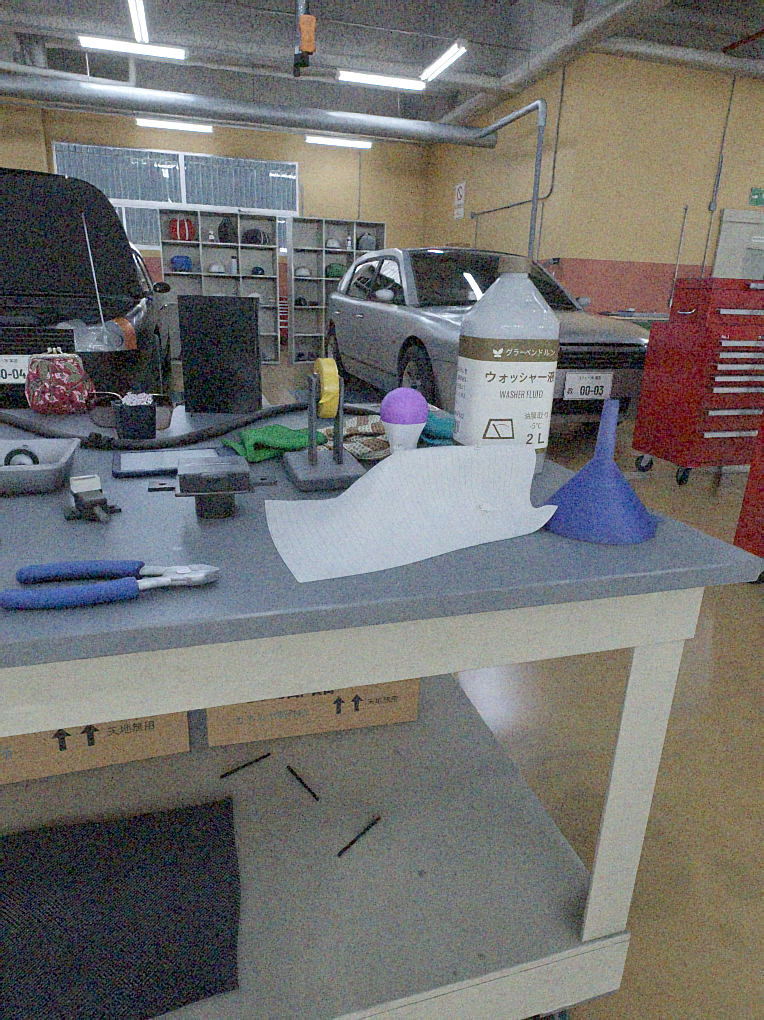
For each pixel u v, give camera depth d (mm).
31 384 1101
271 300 8573
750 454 3491
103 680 471
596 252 8432
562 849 874
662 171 8338
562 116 8174
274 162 11927
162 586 481
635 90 7904
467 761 1034
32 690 458
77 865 819
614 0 6738
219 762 1013
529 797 963
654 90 7972
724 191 8682
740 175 8675
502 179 9791
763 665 1783
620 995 920
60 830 871
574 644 592
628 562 569
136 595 471
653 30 7622
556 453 4191
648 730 665
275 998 677
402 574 529
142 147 11244
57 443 801
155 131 11224
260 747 1050
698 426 3330
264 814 915
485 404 792
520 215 9338
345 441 937
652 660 635
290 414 1207
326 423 1135
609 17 6652
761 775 1363
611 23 6805
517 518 664
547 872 838
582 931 745
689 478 3692
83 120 10882
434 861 848
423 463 629
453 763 1028
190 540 585
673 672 648
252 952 724
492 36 8805
